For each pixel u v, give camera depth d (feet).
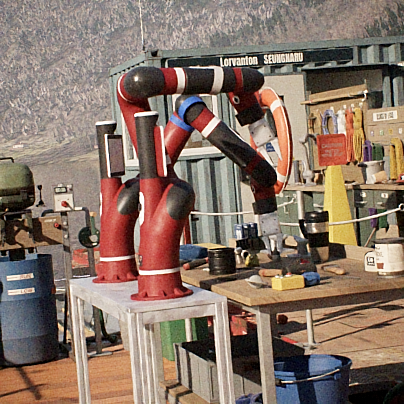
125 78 12.527
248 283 12.417
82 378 14.973
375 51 45.234
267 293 11.685
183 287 12.473
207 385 14.993
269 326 11.631
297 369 13.026
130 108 12.898
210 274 13.777
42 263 23.801
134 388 11.817
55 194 23.399
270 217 14.689
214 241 43.703
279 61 44.180
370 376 19.786
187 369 15.954
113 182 14.328
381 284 11.801
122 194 14.249
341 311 27.488
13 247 23.440
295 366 13.025
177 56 43.110
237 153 14.202
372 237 35.326
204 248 15.891
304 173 37.292
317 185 37.120
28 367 23.545
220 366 12.002
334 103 37.862
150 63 42.843
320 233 14.172
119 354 24.137
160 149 12.049
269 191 14.640
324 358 12.990
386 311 26.968
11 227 23.419
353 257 14.237
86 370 14.986
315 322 26.178
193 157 43.360
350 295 11.866
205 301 11.933
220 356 11.995
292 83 43.761
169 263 12.289
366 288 11.759
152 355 15.242
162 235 12.225
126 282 14.126
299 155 43.936
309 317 23.252
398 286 11.852
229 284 12.712
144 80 12.332
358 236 31.900
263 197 14.640
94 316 24.207
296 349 15.292
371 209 34.799
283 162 24.071
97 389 20.703
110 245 14.269
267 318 11.623
